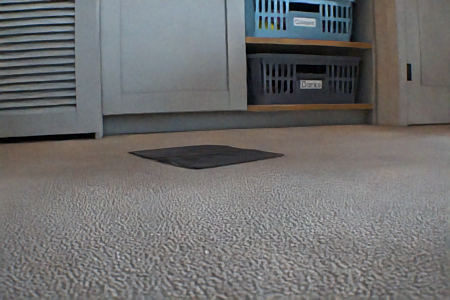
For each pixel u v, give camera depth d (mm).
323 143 938
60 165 684
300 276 224
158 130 1469
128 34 1355
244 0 1516
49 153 874
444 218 312
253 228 318
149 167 643
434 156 672
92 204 404
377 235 285
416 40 1479
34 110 1173
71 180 540
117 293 206
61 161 736
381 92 1589
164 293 207
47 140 1243
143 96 1384
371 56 1604
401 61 1464
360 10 1647
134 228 323
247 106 1483
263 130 1414
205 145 925
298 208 373
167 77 1406
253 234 303
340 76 1805
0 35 1131
